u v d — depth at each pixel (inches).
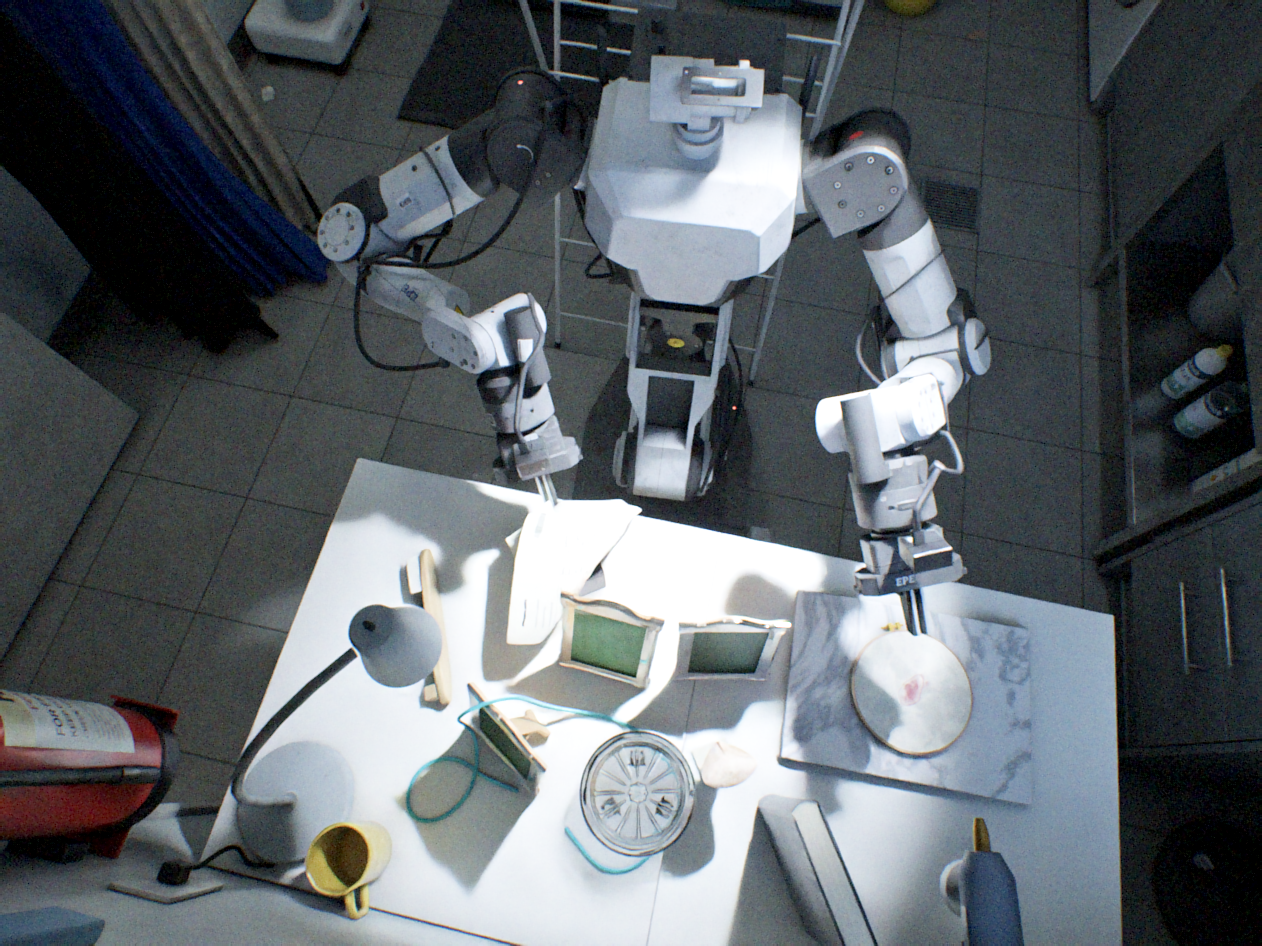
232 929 30.43
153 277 81.54
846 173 35.85
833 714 41.78
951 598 45.12
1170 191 80.92
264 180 88.13
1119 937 38.47
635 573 45.56
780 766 41.46
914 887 39.26
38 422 74.48
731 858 39.71
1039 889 39.27
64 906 28.49
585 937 38.29
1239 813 72.39
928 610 44.83
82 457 80.69
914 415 32.34
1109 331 93.15
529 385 37.76
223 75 75.65
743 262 39.22
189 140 73.62
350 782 40.58
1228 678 59.75
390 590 45.05
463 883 39.18
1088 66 110.66
